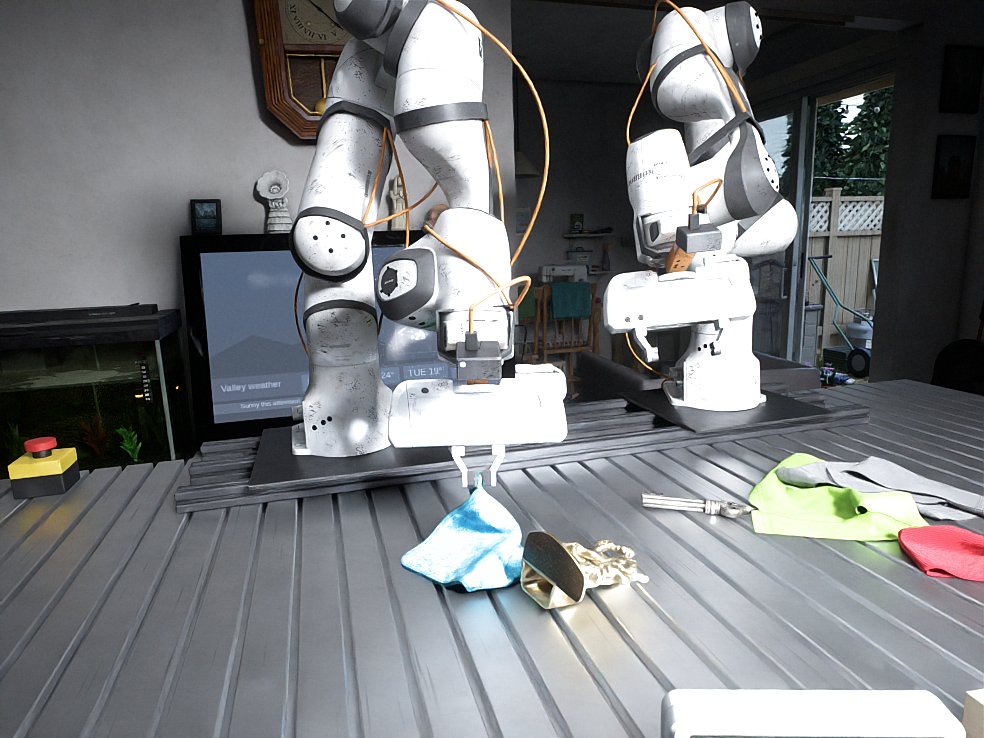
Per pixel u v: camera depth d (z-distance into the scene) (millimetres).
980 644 550
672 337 5428
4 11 1763
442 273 721
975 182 2887
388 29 821
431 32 766
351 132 909
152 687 528
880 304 2970
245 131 1990
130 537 809
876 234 6308
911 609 604
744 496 877
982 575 653
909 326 2929
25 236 1872
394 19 807
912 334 2943
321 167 912
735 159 865
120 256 1953
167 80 1905
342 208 873
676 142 867
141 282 1982
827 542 740
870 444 1077
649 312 849
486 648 565
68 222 1897
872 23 2649
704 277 855
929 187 2817
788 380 2268
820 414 1133
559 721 486
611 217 5319
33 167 1847
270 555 750
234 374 1930
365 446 991
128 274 1968
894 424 1182
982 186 2859
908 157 2770
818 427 1164
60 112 1842
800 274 4109
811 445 1080
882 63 3302
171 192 1961
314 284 1001
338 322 956
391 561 727
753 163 856
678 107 1008
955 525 773
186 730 479
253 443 1097
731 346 1162
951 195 2844
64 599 667
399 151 2135
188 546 779
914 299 2908
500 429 706
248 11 1934
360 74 901
